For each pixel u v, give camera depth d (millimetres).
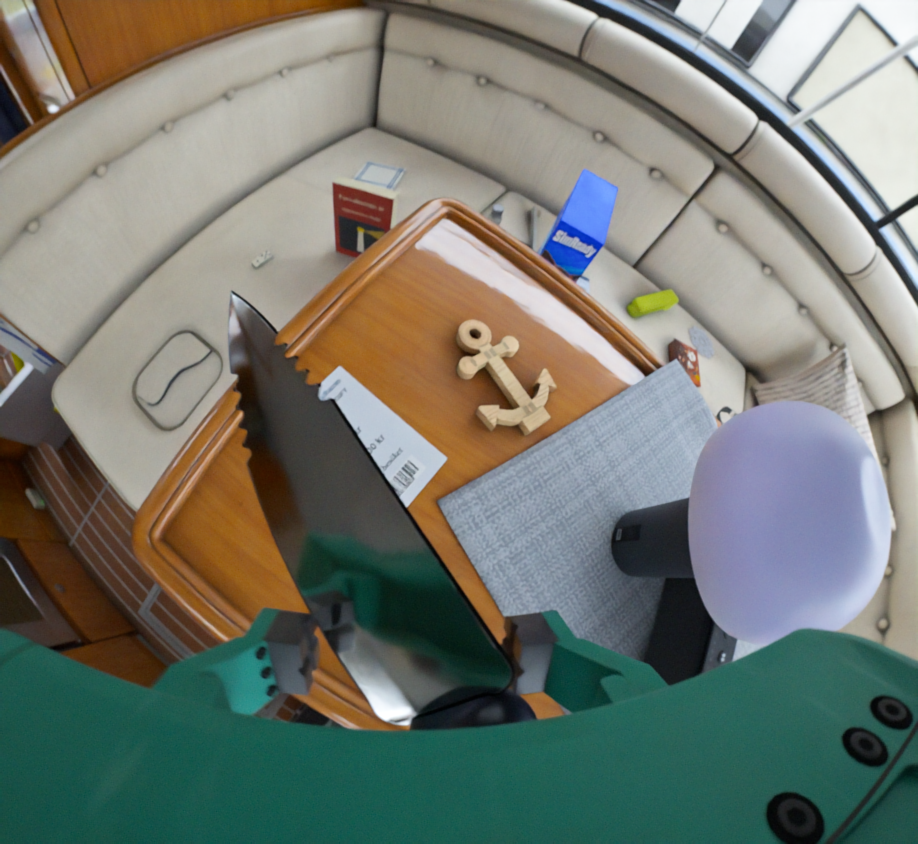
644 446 416
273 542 301
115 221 475
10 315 350
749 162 518
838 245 492
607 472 393
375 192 559
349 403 360
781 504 144
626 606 343
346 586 85
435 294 428
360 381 372
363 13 588
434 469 356
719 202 645
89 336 564
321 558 87
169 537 276
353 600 85
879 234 440
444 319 418
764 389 846
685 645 275
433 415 376
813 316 680
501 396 399
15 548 592
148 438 524
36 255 353
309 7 534
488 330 408
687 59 464
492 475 364
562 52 610
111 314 581
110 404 520
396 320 405
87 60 256
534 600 329
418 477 350
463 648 79
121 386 538
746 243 683
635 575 340
